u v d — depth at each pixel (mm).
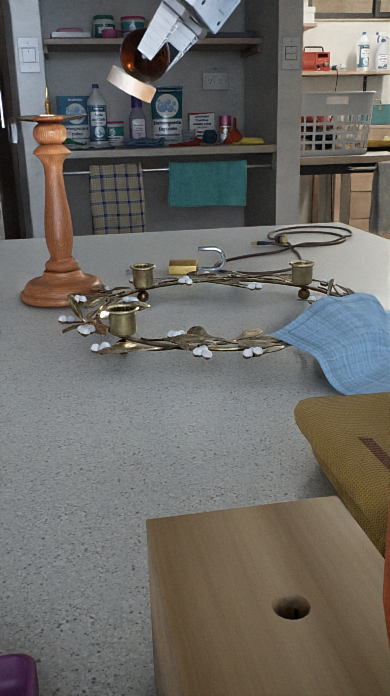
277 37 2610
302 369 564
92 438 450
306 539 219
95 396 519
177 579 202
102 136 2866
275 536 221
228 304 768
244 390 524
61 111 2912
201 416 479
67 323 664
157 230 3265
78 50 2895
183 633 180
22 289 862
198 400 507
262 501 371
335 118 2872
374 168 2854
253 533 223
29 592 303
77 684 253
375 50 4840
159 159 3162
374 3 4829
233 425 464
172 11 818
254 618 185
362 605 189
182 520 231
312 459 415
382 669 167
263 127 2888
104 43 2688
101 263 1009
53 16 2890
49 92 2981
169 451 430
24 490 388
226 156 3216
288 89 2666
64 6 2886
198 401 505
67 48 2808
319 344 542
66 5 2886
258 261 996
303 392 517
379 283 847
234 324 693
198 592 196
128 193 2685
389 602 83
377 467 319
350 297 615
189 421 472
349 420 369
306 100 2820
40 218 2641
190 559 211
